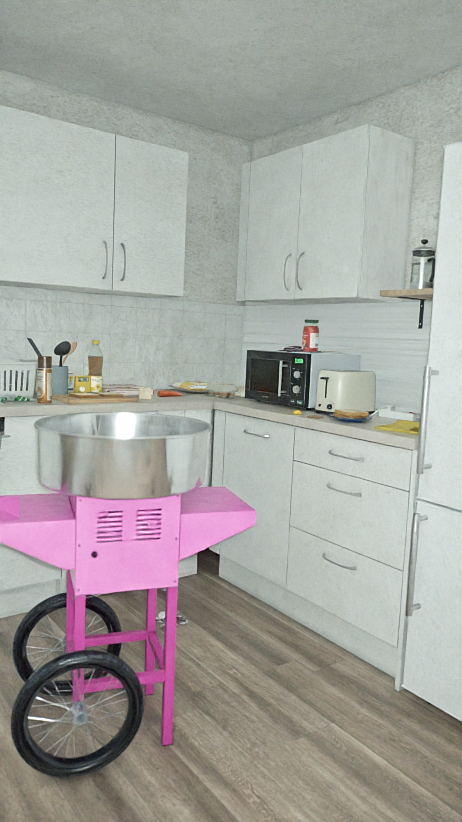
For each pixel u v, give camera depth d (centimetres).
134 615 269.8
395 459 218.0
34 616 200.3
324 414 267.3
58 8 228.7
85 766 170.6
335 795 167.9
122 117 322.6
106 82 294.4
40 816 156.1
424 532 201.8
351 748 187.7
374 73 271.5
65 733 188.6
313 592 253.5
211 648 244.2
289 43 247.6
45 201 272.4
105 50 261.1
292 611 273.4
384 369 295.7
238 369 385.3
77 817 156.3
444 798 168.6
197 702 207.7
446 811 163.9
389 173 270.9
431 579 200.2
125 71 281.1
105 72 283.2
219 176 362.0
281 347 355.2
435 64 260.2
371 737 193.4
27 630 200.7
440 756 185.9
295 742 189.3
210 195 359.8
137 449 161.6
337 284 276.1
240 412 286.5
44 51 264.6
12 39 254.9
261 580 290.4
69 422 199.0
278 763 179.6
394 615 220.3
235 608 281.3
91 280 289.1
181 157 309.9
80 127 277.9
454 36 236.1
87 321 322.9
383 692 218.7
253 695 213.3
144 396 296.3
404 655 219.4
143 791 166.2
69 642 198.1
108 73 284.1
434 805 165.9
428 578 201.1
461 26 228.5
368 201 265.1
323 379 263.2
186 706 205.2
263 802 164.2
